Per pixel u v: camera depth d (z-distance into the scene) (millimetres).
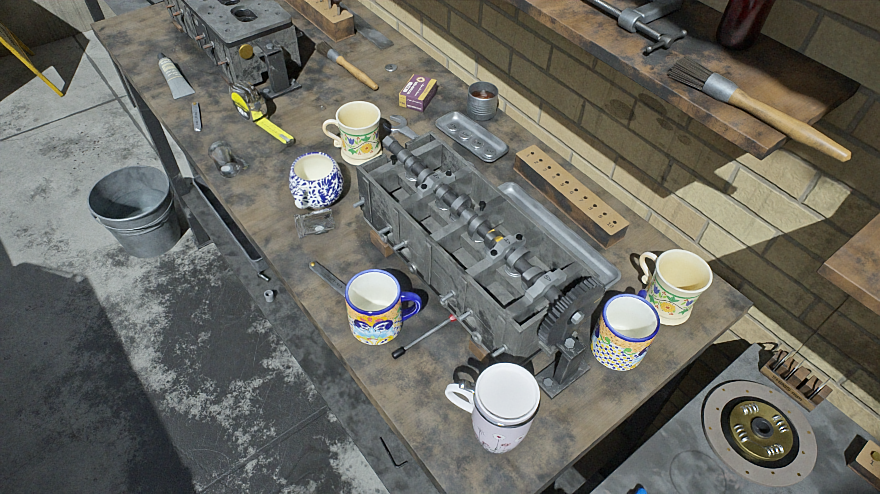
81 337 1996
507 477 873
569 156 1338
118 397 1866
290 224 1169
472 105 1361
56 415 1824
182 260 2211
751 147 724
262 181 1241
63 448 1761
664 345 1020
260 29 1349
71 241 2252
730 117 743
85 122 2684
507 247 914
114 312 2061
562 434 916
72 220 2318
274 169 1264
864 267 727
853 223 896
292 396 1885
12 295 2093
